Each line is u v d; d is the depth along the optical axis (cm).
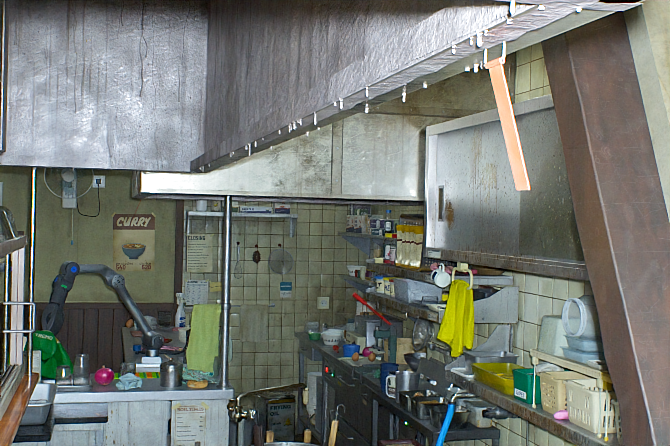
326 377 599.2
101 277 652.4
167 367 372.0
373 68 75.4
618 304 120.6
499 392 274.5
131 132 245.0
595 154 127.3
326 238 692.8
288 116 110.6
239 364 677.6
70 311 647.4
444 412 320.7
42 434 304.9
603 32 136.1
